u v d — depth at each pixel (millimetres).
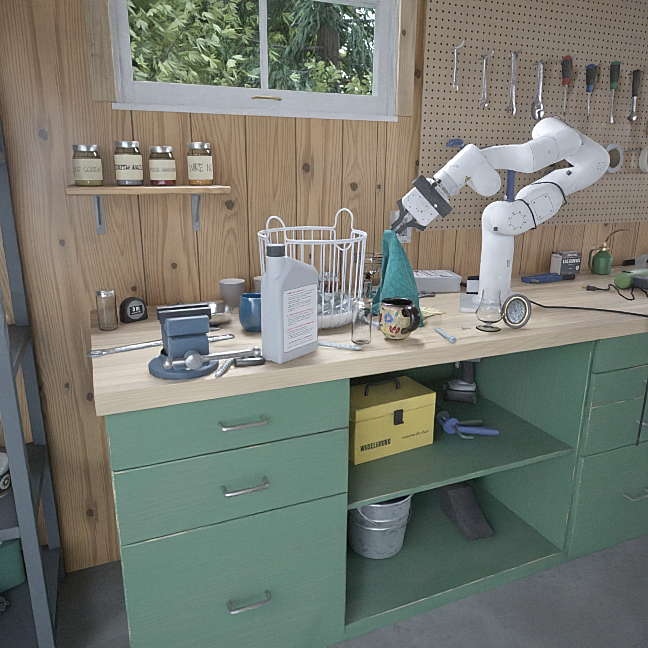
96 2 1468
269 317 1199
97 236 1626
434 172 1990
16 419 1231
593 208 2336
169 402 1109
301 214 1858
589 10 2079
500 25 1946
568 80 2052
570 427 1719
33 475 1509
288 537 1332
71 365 1688
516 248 2260
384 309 1365
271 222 1824
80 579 1817
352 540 1790
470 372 2021
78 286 1640
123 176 1516
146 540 1190
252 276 1845
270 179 1787
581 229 2375
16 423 1233
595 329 1546
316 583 1403
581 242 2394
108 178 1599
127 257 1674
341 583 1436
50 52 1468
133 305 1530
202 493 1211
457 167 1465
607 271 2284
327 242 1375
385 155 1926
